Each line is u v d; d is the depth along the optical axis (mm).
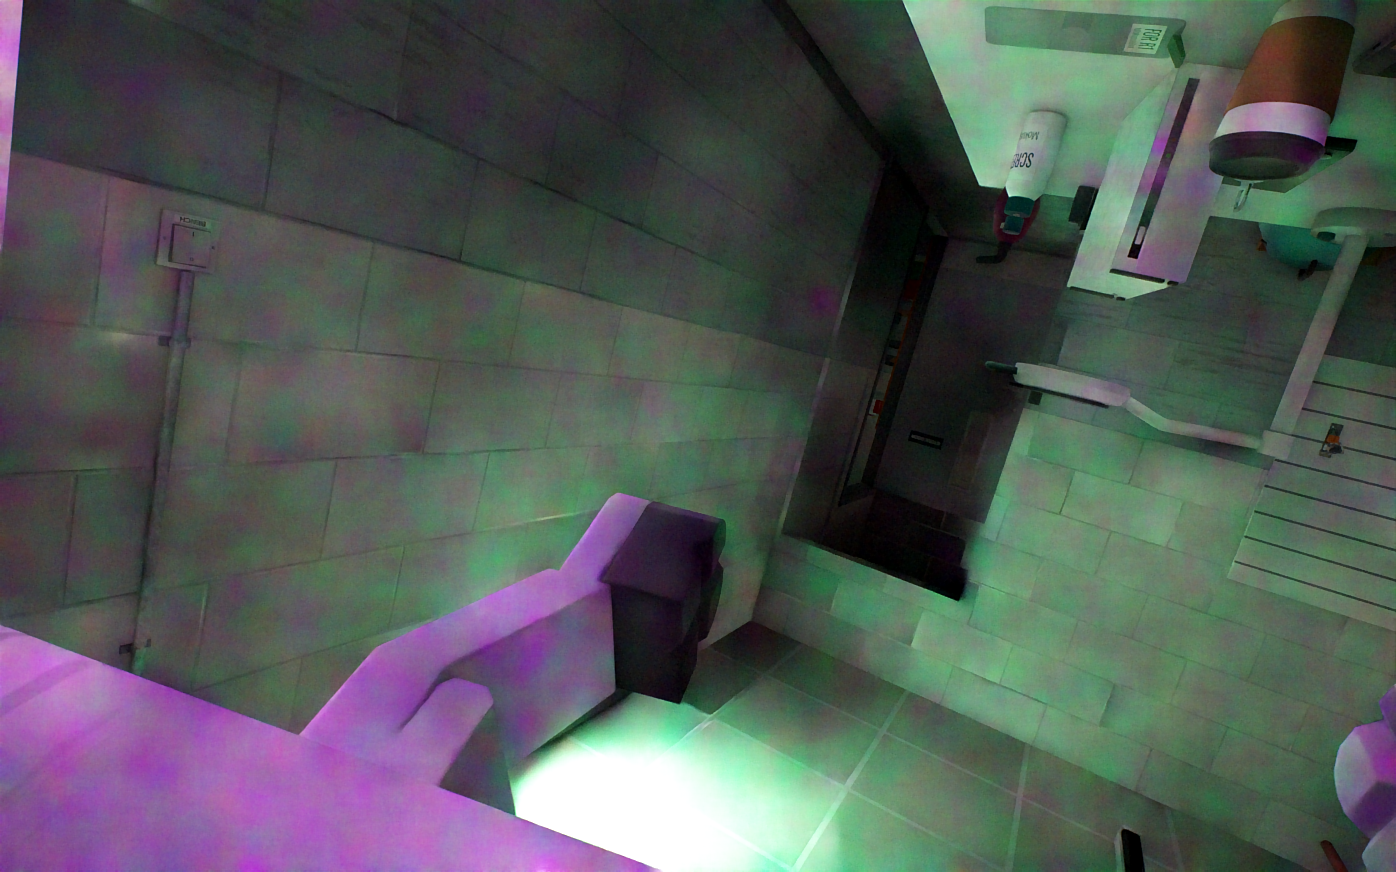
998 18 621
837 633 4057
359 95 1335
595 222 2010
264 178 1237
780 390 3597
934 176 4181
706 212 2495
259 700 1541
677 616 80
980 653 3707
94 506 1166
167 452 1214
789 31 2597
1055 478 3518
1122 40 606
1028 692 3608
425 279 1581
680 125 2215
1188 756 3303
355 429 1543
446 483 1820
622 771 2607
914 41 2577
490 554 2051
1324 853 3086
